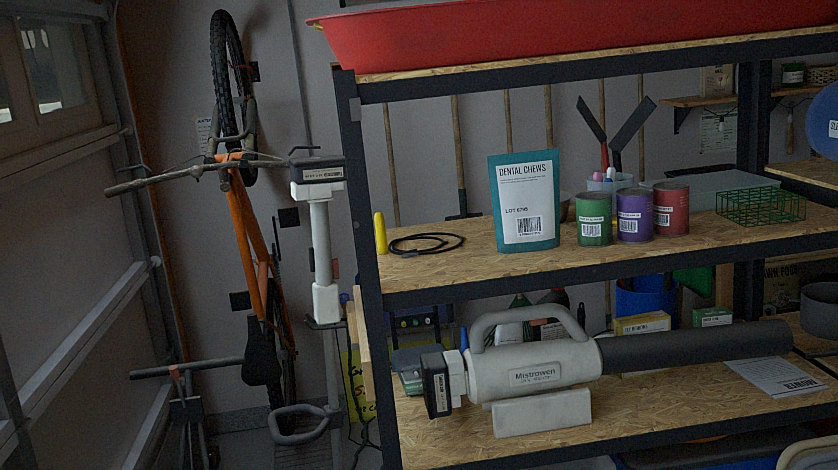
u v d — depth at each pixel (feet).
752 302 6.421
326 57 10.185
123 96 8.610
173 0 9.723
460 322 11.547
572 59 4.162
